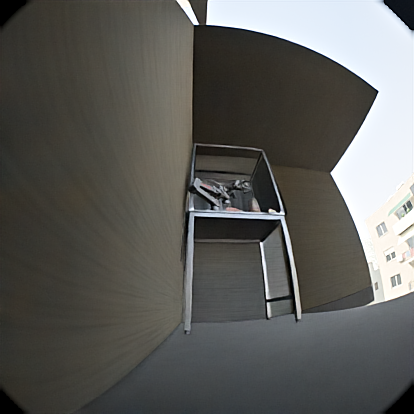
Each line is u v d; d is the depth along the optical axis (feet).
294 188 8.860
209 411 0.385
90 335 0.499
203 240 5.829
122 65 0.669
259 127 7.765
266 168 6.107
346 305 5.039
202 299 5.253
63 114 0.383
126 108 0.879
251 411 0.349
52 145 0.370
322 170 9.951
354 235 7.184
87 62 0.391
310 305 5.280
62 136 0.410
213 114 7.285
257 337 2.166
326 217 7.815
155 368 0.936
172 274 3.162
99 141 0.663
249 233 5.494
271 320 4.101
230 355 1.384
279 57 4.538
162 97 1.700
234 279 5.698
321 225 7.509
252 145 8.790
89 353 0.439
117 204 0.926
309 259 6.465
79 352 0.379
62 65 0.274
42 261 0.340
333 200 8.575
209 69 5.371
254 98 6.426
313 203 8.319
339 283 5.708
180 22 1.718
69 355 0.315
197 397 0.535
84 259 0.583
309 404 0.263
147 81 1.127
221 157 9.447
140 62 0.886
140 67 0.914
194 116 7.386
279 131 7.840
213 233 5.480
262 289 5.483
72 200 0.516
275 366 0.897
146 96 1.185
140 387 0.569
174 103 2.512
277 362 0.976
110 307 0.748
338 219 7.775
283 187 8.837
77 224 0.550
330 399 0.222
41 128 0.301
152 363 1.040
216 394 0.571
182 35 2.154
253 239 5.954
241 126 7.799
